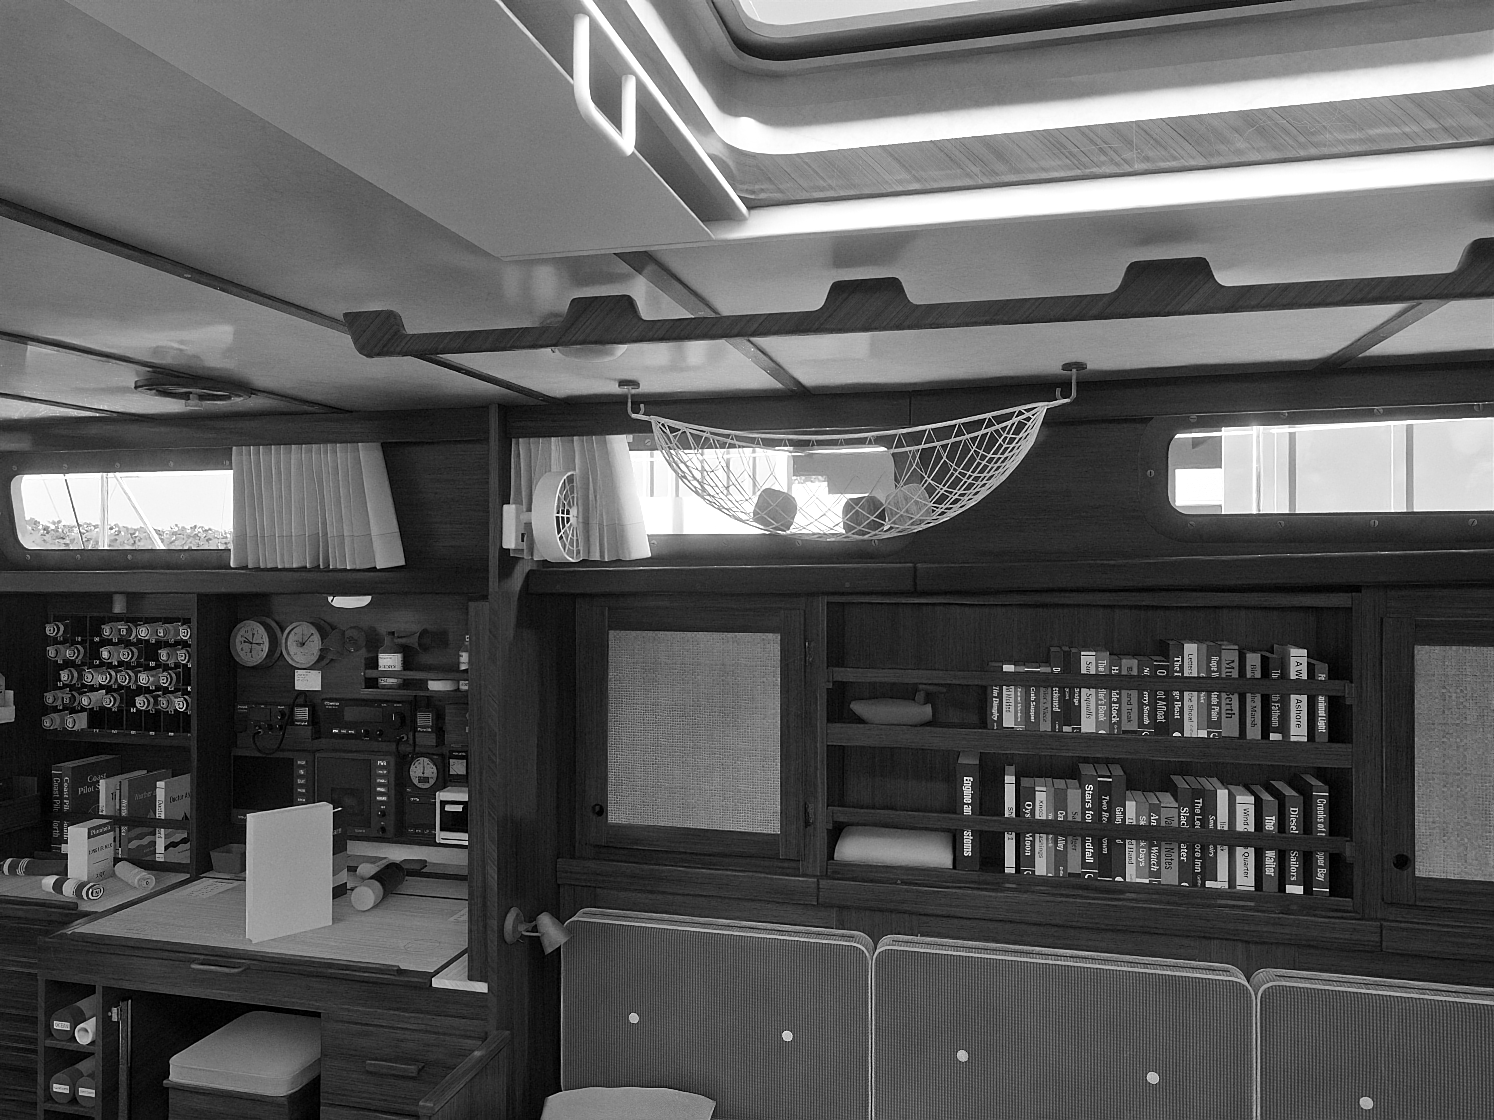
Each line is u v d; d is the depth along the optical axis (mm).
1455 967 1972
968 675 2282
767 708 2379
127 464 2551
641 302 1297
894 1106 2142
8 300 1293
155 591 2483
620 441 2161
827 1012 2176
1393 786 2062
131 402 2128
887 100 834
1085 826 2221
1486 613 2042
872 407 1970
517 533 2149
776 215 868
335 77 585
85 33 637
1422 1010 1911
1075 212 812
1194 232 1019
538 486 2082
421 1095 2170
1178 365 1713
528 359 1666
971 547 2091
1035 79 807
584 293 1253
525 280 1196
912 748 2311
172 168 856
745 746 2391
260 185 894
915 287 1224
